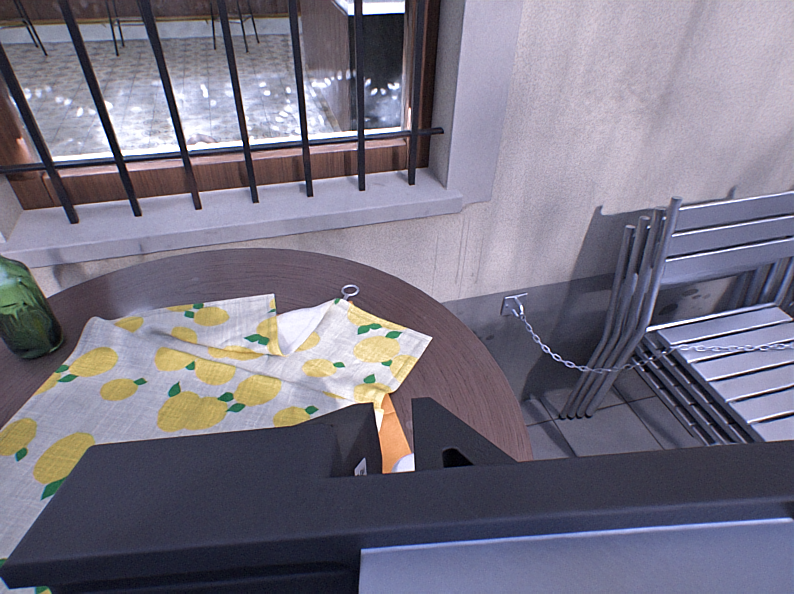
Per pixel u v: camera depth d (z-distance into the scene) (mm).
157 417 595
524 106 1129
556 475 52
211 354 672
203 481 57
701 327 1350
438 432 97
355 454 77
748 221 1318
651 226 1248
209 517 53
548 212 1341
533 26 1024
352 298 766
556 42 1058
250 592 56
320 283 792
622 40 1096
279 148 1077
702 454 52
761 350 1291
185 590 57
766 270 1772
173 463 60
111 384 631
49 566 51
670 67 1169
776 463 51
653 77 1173
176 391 624
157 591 57
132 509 55
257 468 58
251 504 54
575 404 1708
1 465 546
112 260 1092
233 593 56
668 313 1775
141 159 1016
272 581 57
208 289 775
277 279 797
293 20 933
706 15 1114
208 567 51
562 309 1604
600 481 51
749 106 1303
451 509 50
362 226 1210
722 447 53
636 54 1125
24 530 495
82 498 57
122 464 61
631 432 1787
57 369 648
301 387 623
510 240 1366
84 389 625
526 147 1197
